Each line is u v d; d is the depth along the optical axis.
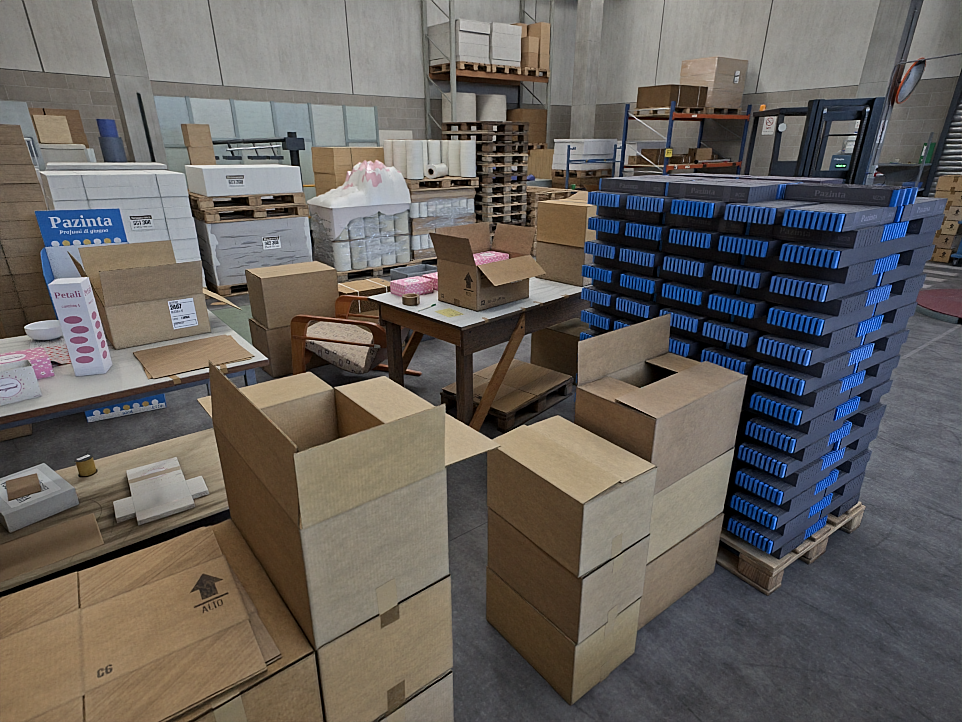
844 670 2.046
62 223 3.671
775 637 2.171
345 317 4.553
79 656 1.171
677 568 2.245
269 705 1.156
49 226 3.645
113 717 1.050
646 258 2.473
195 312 2.705
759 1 11.369
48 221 3.635
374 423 1.524
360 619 1.244
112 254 2.785
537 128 13.360
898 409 3.992
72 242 3.725
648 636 2.165
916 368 4.700
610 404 1.949
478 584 2.408
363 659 1.292
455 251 3.150
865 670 2.049
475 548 2.618
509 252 3.510
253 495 1.311
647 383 2.360
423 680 1.446
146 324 2.589
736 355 2.275
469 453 1.338
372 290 4.817
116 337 2.529
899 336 2.359
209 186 6.361
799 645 2.140
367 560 1.208
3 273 3.703
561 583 1.791
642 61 13.596
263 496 1.239
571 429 2.020
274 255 6.987
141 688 1.102
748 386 2.290
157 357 2.441
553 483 1.703
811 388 2.082
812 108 6.459
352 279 7.594
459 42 11.499
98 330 2.270
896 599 2.360
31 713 1.062
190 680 1.115
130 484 2.756
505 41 12.143
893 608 2.315
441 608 1.409
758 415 2.292
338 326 4.391
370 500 1.165
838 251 1.857
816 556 2.560
